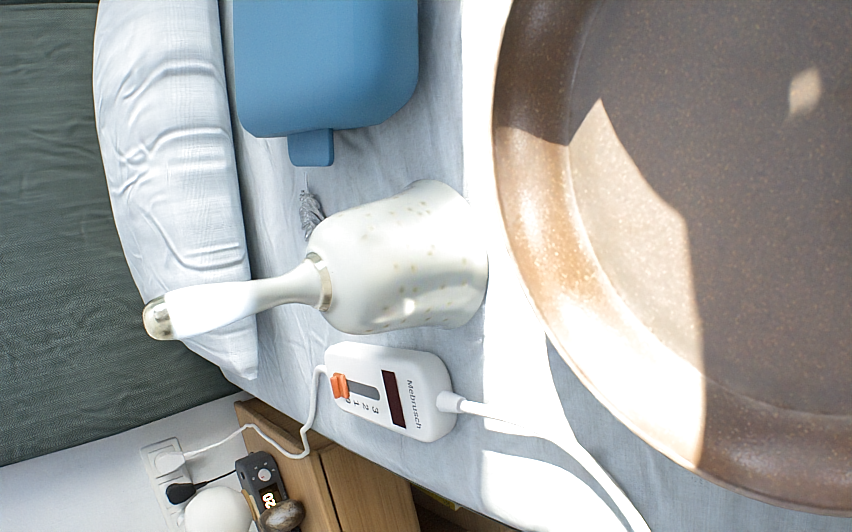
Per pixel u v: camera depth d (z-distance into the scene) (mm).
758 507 123
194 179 370
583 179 154
